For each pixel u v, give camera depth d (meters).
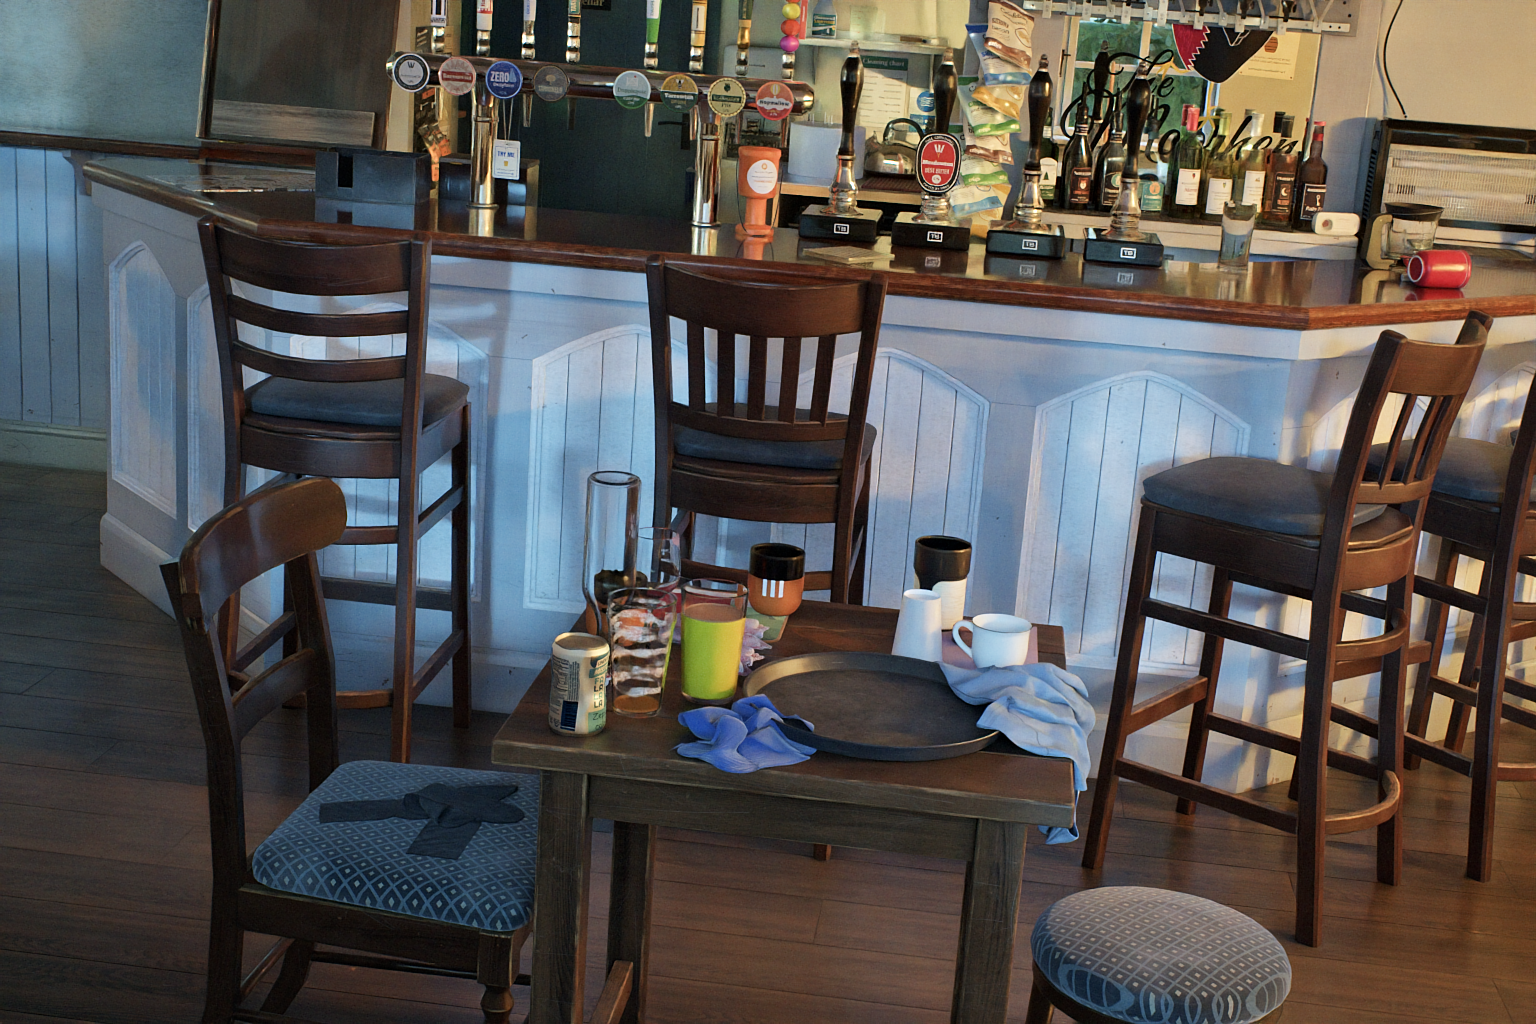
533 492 4.474
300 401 3.980
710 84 4.654
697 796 2.487
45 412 6.363
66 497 6.069
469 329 4.395
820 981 3.466
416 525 3.980
